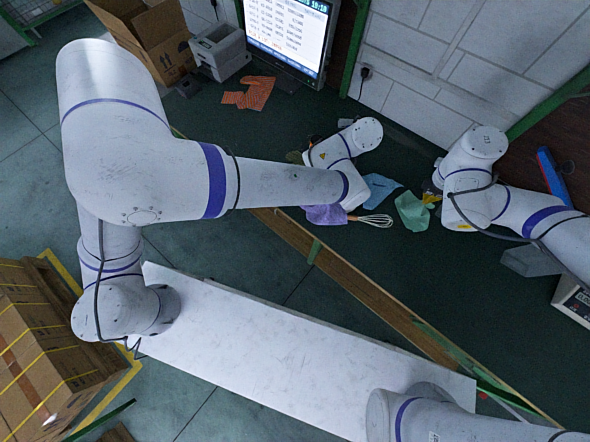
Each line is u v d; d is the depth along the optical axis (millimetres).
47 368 1163
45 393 1123
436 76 867
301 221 954
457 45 761
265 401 755
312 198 512
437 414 426
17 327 1237
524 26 640
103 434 1344
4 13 2417
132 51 1266
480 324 801
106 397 1414
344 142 679
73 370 1227
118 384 1439
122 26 1063
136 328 675
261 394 762
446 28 755
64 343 1326
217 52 1106
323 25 859
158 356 807
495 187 515
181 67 1343
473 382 765
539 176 868
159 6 1067
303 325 838
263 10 976
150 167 256
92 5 1090
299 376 779
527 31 643
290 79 1254
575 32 589
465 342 781
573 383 732
